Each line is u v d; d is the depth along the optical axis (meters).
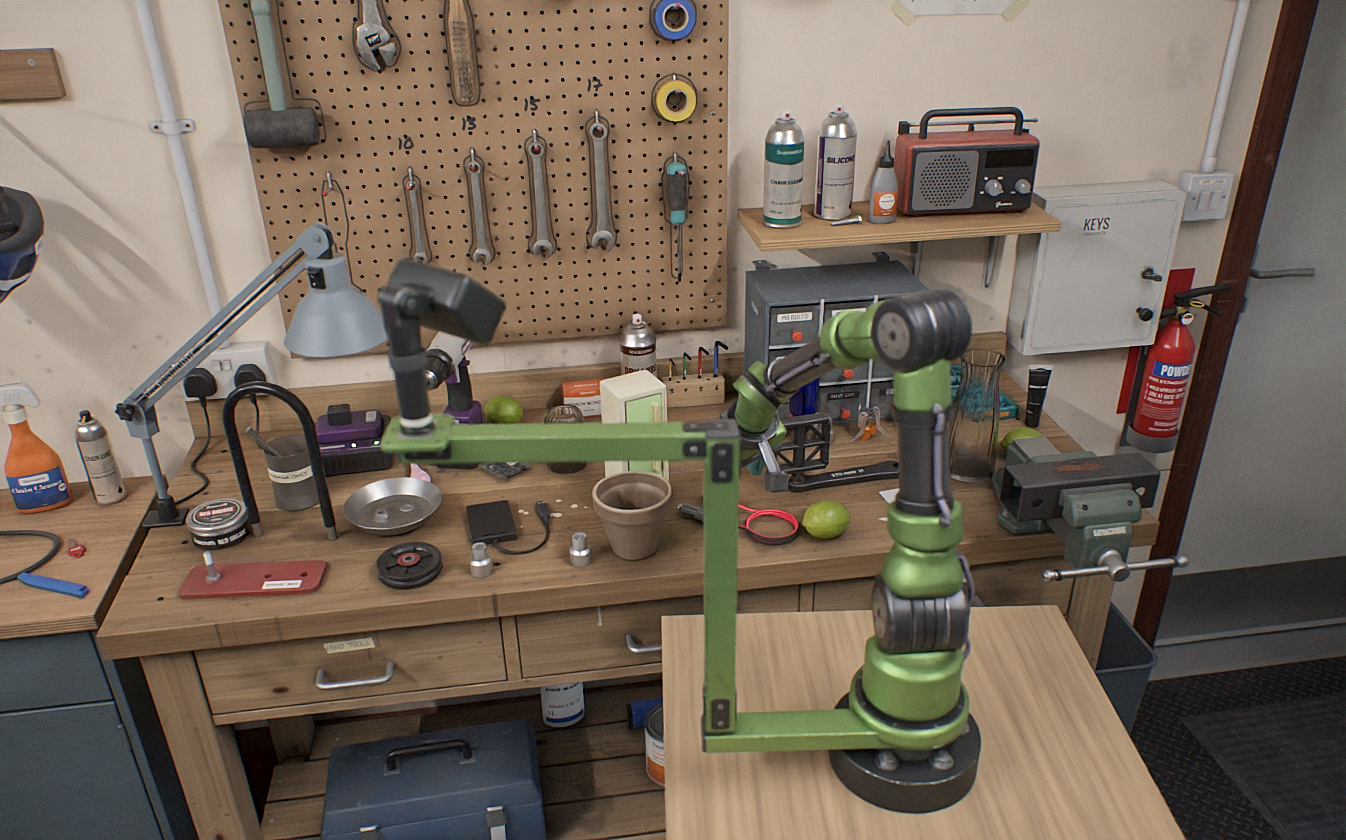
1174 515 2.336
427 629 1.520
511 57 1.666
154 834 1.758
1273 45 1.876
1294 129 2.079
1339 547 2.632
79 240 1.719
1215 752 2.383
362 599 1.461
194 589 1.474
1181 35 1.845
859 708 1.184
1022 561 1.634
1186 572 2.591
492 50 1.657
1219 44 1.863
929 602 1.109
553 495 1.691
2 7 1.549
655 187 1.800
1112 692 2.081
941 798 1.171
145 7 1.559
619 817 1.958
